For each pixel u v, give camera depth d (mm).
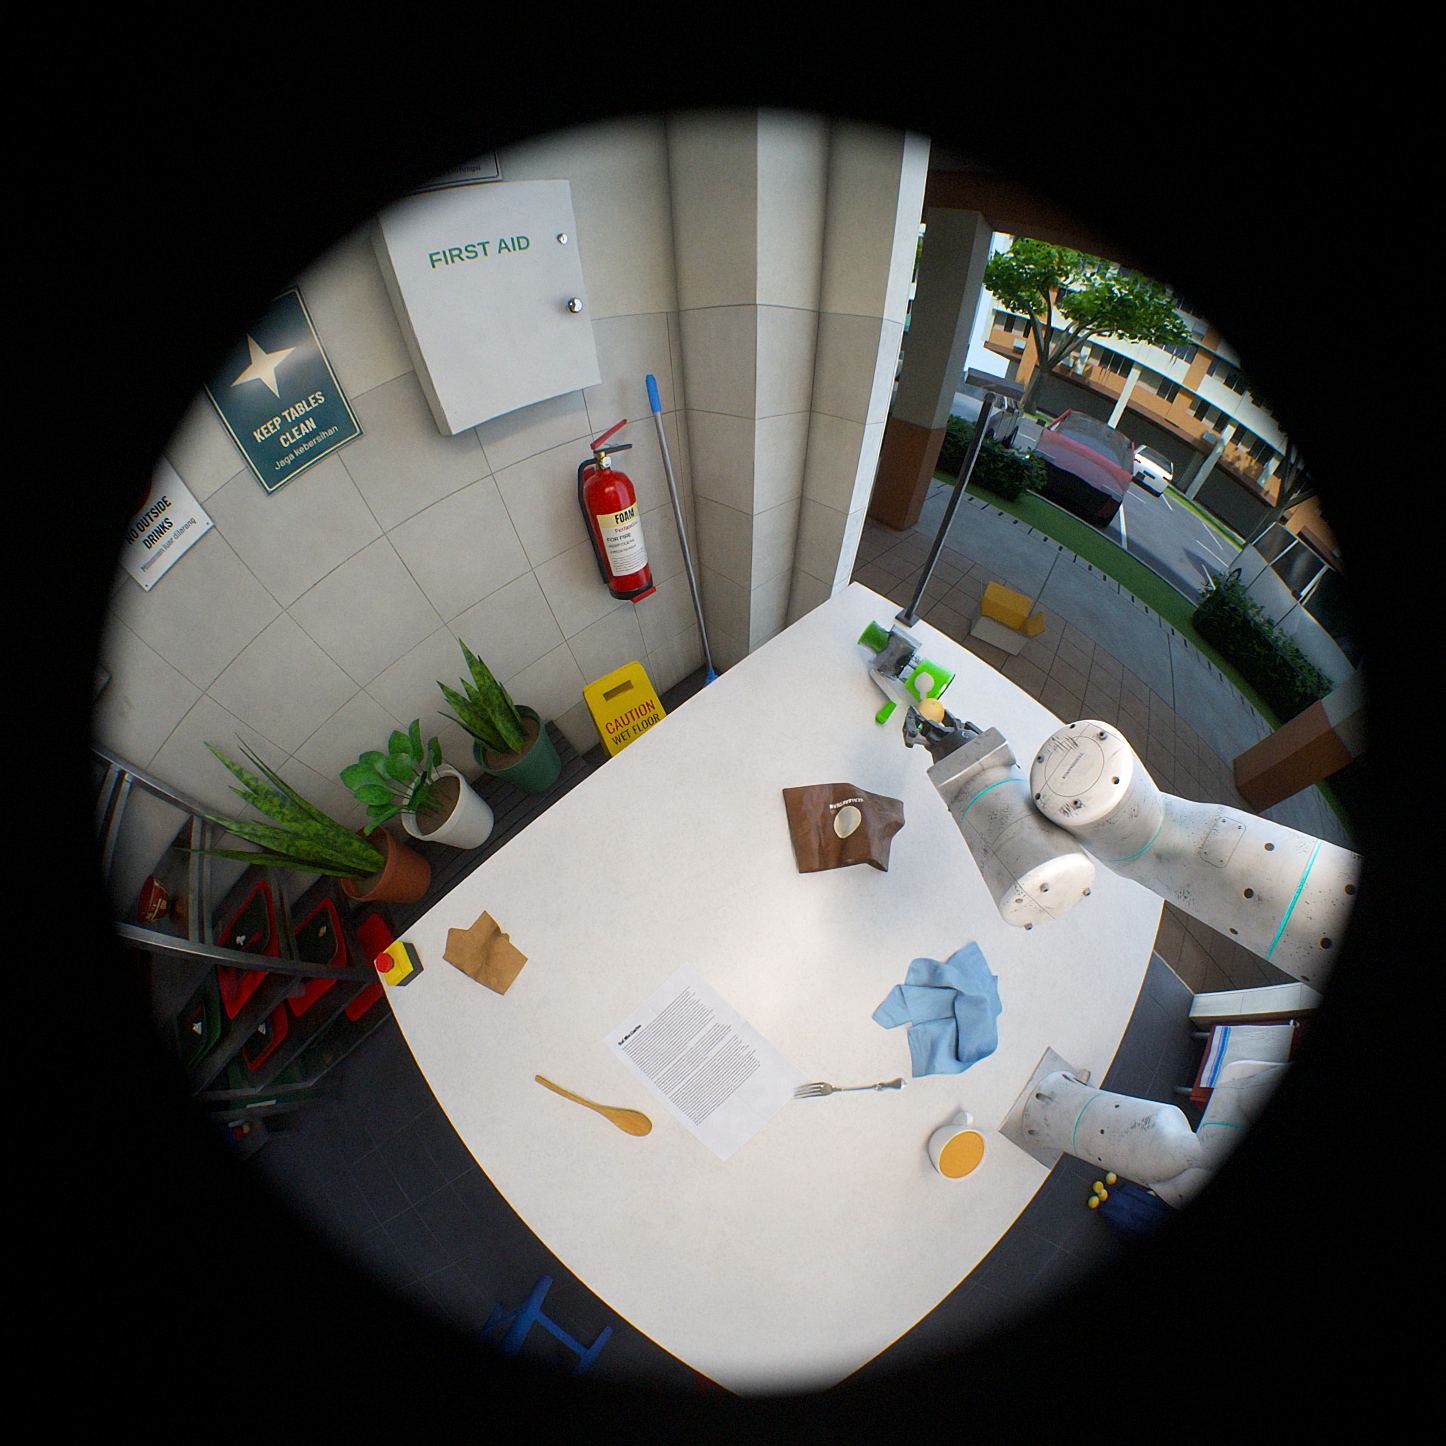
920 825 700
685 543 1105
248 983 447
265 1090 456
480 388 440
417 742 812
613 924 617
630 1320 215
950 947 576
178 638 276
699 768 777
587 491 804
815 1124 437
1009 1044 469
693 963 584
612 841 698
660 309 605
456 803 977
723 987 563
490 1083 453
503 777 1048
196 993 362
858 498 1033
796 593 1484
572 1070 482
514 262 288
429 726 967
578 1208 345
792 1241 319
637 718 1226
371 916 1023
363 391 345
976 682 895
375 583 621
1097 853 257
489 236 224
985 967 548
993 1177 337
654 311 602
